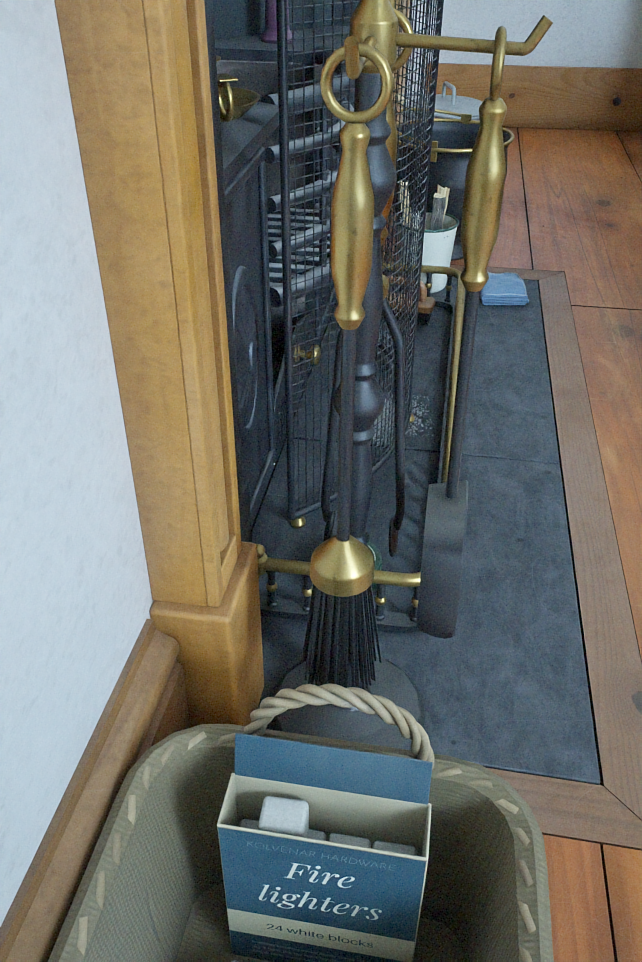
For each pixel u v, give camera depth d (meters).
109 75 0.381
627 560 0.878
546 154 2.207
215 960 0.542
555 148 2.257
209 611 0.575
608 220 1.773
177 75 0.398
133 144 0.397
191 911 0.562
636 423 1.103
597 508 0.950
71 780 0.472
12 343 0.359
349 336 0.431
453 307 1.376
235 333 0.740
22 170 0.354
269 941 0.526
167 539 0.546
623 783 0.659
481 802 0.486
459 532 0.540
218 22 1.053
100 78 0.382
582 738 0.693
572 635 0.788
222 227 0.585
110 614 0.507
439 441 1.064
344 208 0.386
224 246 0.594
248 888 0.491
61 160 0.387
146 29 0.367
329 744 0.504
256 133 0.668
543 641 0.782
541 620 0.804
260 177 0.783
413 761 0.459
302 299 1.182
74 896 0.441
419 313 1.338
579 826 0.629
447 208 1.488
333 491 0.935
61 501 0.423
